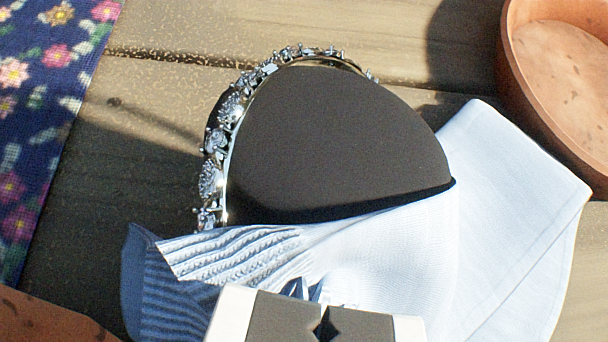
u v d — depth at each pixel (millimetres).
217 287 72
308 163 95
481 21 221
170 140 169
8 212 142
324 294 77
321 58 112
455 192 91
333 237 73
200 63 197
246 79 95
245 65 196
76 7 200
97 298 132
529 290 136
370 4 220
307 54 110
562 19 220
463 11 224
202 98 181
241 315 62
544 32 214
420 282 87
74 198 152
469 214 151
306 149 97
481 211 152
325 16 212
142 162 162
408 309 89
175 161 164
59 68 179
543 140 163
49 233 143
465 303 132
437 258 85
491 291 135
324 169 94
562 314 134
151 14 204
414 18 217
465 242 145
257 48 197
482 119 167
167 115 175
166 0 210
